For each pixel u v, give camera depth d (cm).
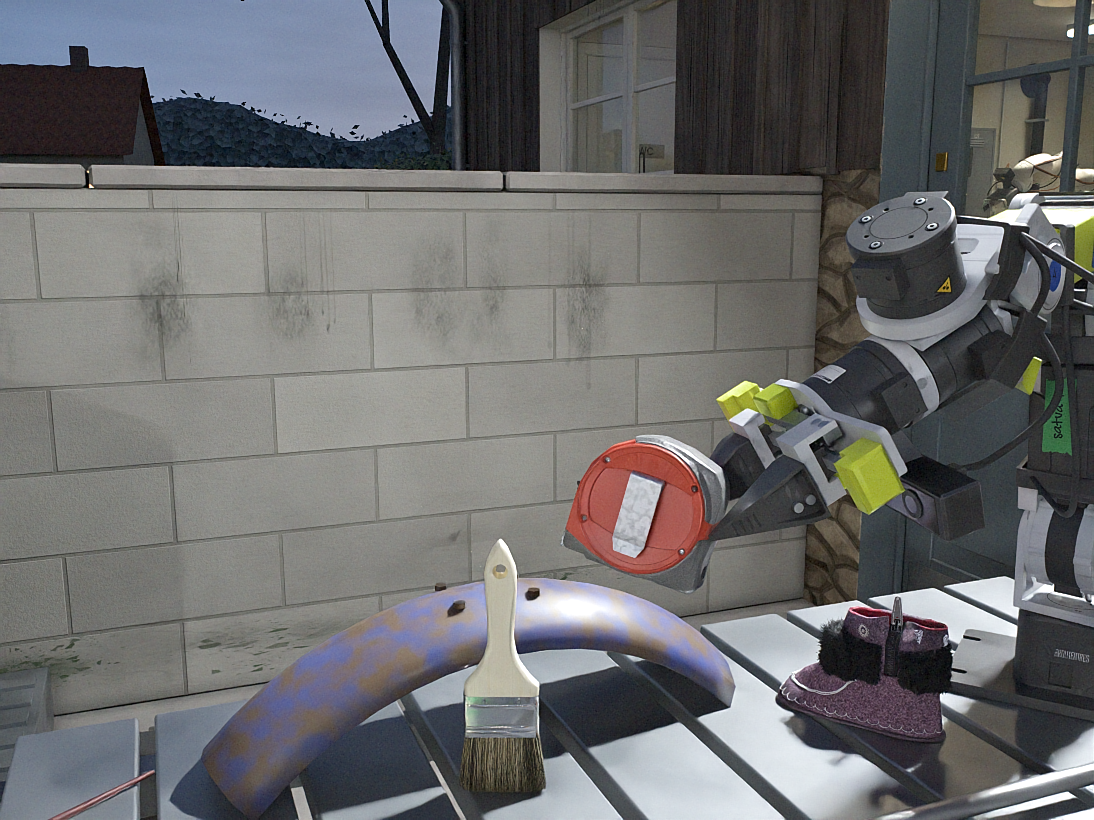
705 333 292.8
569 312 276.4
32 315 229.4
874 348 58.2
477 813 68.3
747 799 69.4
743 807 68.5
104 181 229.0
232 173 238.4
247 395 249.4
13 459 233.0
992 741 78.3
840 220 291.9
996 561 268.2
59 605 242.0
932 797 70.4
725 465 61.3
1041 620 83.1
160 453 244.4
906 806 68.5
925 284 54.4
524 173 264.3
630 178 274.9
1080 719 80.4
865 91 277.2
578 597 78.6
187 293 240.4
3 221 224.2
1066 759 74.4
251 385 249.4
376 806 68.7
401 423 264.7
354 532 265.1
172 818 67.4
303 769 67.7
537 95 500.7
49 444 235.2
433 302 262.3
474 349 268.4
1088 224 66.4
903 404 56.4
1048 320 76.6
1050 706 81.4
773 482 54.9
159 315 238.9
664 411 292.3
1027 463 82.0
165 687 254.3
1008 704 83.0
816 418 56.0
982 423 268.8
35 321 229.8
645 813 67.8
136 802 69.5
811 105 299.7
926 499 56.9
